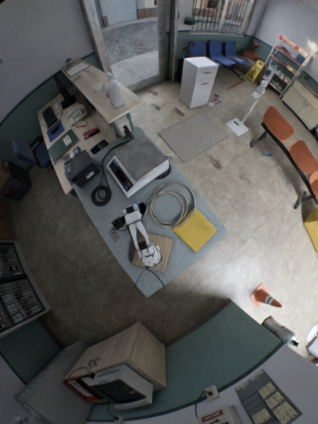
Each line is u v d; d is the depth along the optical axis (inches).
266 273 63.81
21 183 59.44
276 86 83.01
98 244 65.02
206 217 31.90
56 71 35.51
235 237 66.61
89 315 59.02
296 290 61.78
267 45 54.54
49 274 61.53
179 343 52.34
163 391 27.49
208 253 65.32
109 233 30.94
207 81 58.91
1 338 22.32
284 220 68.41
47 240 64.43
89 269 63.00
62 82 43.26
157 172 30.77
